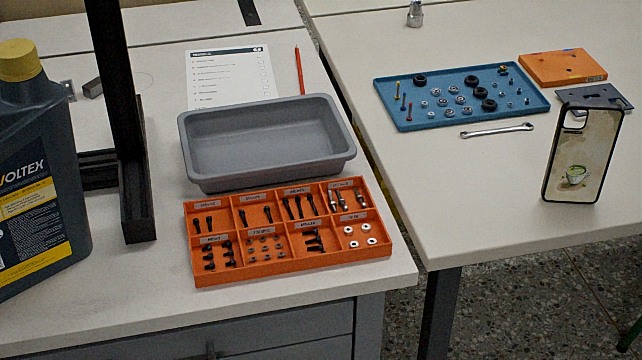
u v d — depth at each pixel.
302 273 0.944
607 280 1.962
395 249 0.977
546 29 1.385
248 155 1.123
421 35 1.367
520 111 1.165
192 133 1.147
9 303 0.907
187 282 0.933
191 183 1.079
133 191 0.999
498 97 1.206
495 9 1.446
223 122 1.154
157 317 0.891
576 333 1.829
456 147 1.110
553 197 1.010
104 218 1.023
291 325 1.002
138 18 1.463
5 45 0.806
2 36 1.412
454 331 1.836
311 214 1.022
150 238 0.981
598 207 1.008
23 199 0.857
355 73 1.268
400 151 1.103
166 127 1.185
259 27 1.433
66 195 0.894
